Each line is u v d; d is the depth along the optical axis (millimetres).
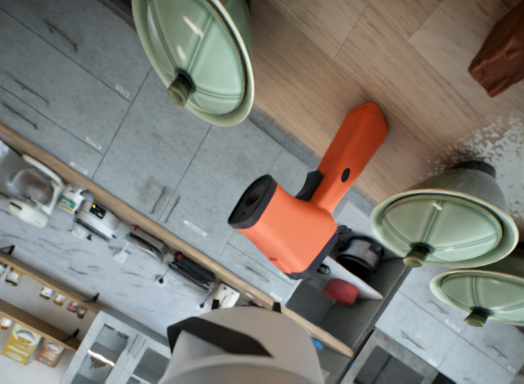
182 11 177
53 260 1945
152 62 240
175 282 2074
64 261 1955
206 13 174
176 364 112
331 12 188
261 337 110
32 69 1279
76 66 1298
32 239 1906
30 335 1878
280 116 294
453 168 231
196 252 1487
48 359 1922
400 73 198
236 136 1435
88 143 1357
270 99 281
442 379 1786
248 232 229
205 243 1504
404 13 169
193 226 1482
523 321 291
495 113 189
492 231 204
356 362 1688
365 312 1806
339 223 1820
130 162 1393
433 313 1727
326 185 234
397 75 200
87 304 1820
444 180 209
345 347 1690
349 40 197
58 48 1278
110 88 1335
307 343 121
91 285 2004
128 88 1339
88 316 2045
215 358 85
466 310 305
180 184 1440
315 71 230
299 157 1548
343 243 2020
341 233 1910
